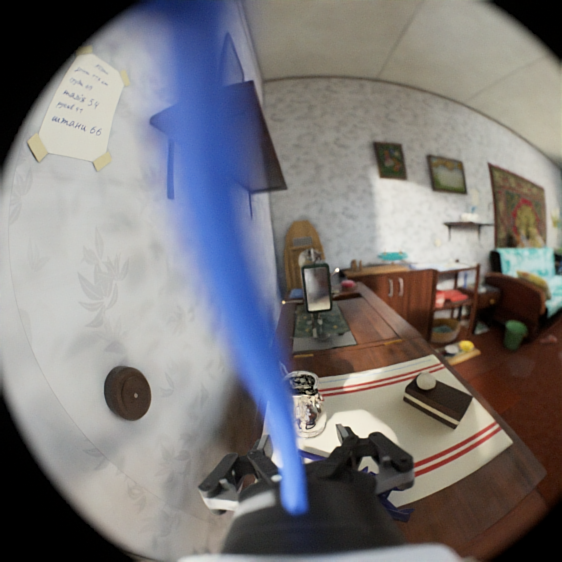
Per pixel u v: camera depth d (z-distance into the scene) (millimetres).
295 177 1452
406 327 567
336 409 309
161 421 189
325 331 611
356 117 1329
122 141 141
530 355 925
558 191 1491
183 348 306
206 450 264
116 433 100
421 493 122
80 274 110
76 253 103
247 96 212
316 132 1358
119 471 69
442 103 1257
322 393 355
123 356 161
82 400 75
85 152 83
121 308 174
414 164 1454
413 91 1232
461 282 1762
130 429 125
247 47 600
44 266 58
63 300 83
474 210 1576
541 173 1425
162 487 113
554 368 636
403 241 1625
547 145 1028
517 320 1185
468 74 714
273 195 1478
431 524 70
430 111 1296
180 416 237
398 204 1543
